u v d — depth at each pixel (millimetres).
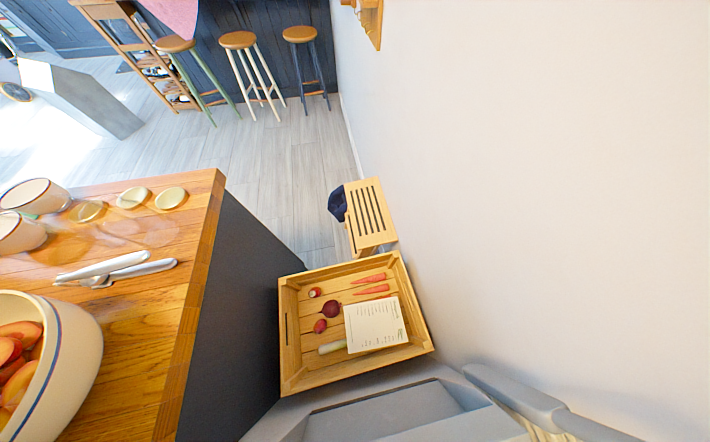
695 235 120
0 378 233
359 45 891
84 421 249
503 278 280
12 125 2013
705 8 105
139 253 302
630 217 146
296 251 1318
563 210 189
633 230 145
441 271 473
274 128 1990
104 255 361
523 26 195
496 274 293
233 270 468
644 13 124
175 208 411
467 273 366
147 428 246
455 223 377
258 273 588
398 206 732
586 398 198
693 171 117
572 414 154
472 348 396
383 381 536
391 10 491
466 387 222
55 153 1802
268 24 1720
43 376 194
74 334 229
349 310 647
